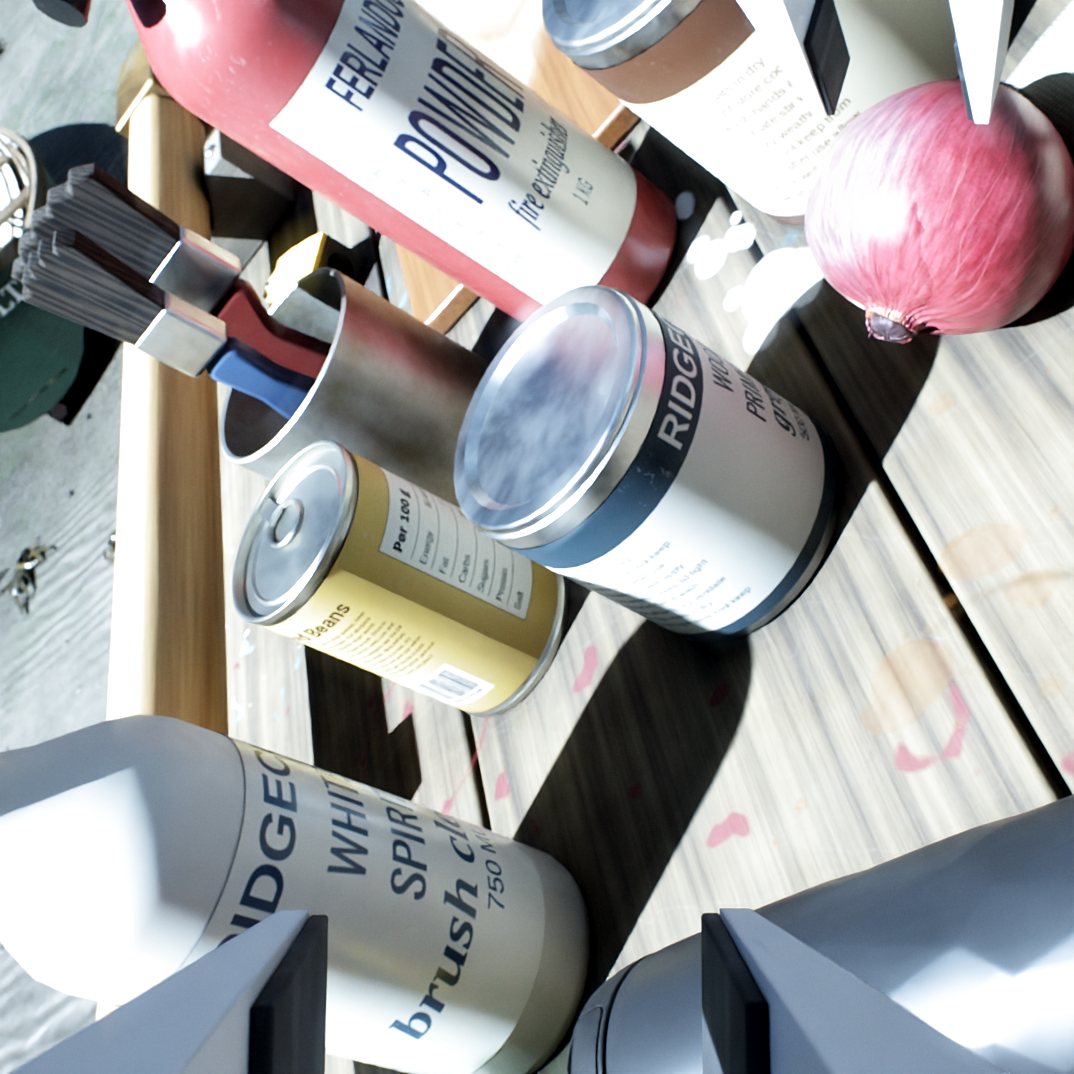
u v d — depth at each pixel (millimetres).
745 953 137
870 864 420
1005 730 404
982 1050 297
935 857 326
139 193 973
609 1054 359
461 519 563
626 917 486
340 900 430
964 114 415
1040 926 294
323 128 540
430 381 631
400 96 542
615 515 442
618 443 430
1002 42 354
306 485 558
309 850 427
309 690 719
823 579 479
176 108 1063
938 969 305
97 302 575
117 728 423
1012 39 518
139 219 593
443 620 546
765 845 453
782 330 549
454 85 554
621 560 457
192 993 120
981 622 424
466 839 478
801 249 560
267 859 417
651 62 487
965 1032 299
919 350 489
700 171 638
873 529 471
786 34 358
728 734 484
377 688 670
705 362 460
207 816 409
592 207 593
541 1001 473
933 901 314
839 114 502
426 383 629
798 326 553
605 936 490
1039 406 441
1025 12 519
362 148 547
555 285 603
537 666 573
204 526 742
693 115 507
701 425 447
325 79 529
